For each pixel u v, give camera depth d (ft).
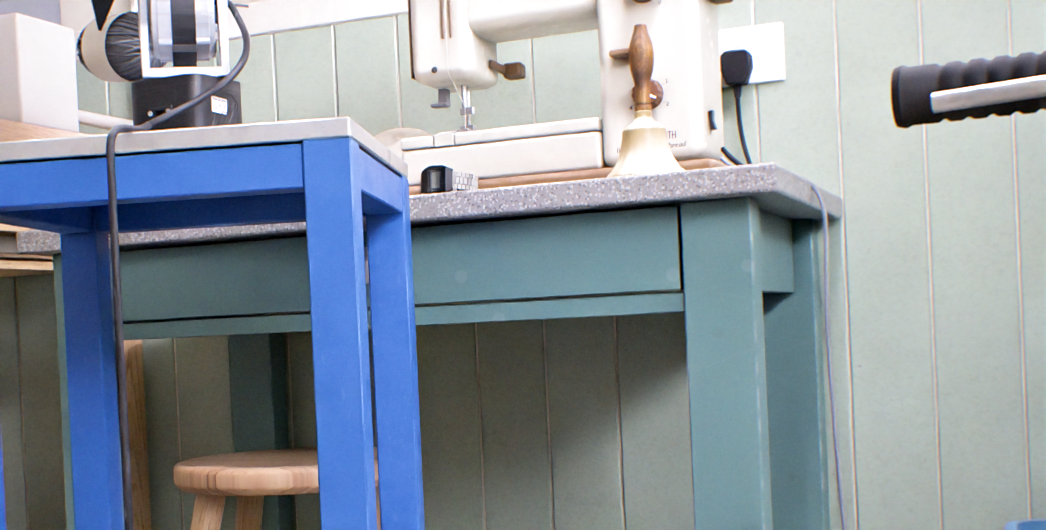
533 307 4.988
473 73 5.649
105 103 7.519
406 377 4.684
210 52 4.356
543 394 6.568
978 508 5.814
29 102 6.453
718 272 4.698
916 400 5.899
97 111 7.541
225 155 3.780
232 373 7.042
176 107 4.008
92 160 3.839
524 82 6.558
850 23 5.959
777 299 5.943
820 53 6.013
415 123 6.789
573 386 6.507
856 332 5.989
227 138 3.772
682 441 6.308
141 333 5.668
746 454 4.680
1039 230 5.688
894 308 5.923
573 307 4.928
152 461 7.469
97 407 4.857
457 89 5.883
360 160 3.895
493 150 5.529
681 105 5.222
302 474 5.390
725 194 4.588
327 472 3.748
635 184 4.704
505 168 5.511
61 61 6.677
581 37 6.439
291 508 7.084
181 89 4.199
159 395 7.437
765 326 5.967
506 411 6.646
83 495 4.872
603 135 5.365
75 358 4.866
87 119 6.916
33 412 7.779
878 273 5.945
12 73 6.413
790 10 6.058
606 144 5.350
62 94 6.674
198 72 4.256
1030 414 5.723
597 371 6.458
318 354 3.745
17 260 7.119
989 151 5.754
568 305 4.935
